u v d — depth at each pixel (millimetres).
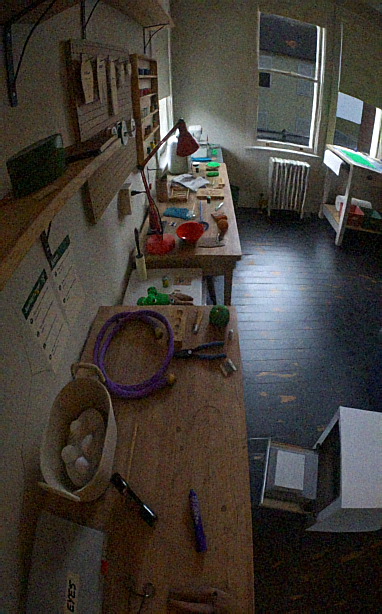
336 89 2321
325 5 1679
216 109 2671
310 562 916
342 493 762
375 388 1400
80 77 559
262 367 1733
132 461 529
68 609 263
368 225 2691
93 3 526
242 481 500
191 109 2675
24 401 448
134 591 344
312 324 1977
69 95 553
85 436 512
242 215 3217
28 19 260
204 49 2236
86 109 638
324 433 1139
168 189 1825
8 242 221
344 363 1710
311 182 3130
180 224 1446
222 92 2544
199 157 2354
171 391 652
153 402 630
